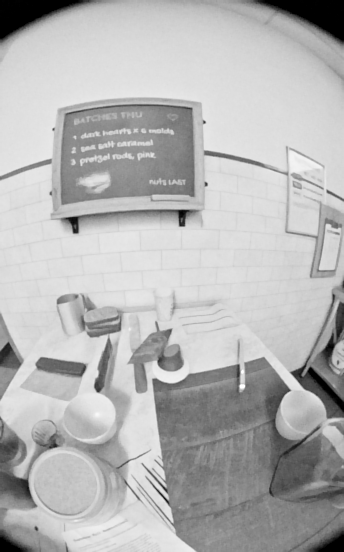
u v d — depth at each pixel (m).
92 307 0.657
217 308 0.649
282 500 0.089
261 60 0.277
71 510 0.065
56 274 0.581
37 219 0.489
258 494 0.114
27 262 0.538
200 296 0.717
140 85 0.348
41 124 0.340
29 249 0.522
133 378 0.370
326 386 1.002
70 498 0.080
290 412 0.235
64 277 0.592
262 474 0.145
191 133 0.459
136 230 0.577
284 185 0.582
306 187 0.591
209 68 0.325
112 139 0.430
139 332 0.547
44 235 0.518
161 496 0.132
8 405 0.226
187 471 0.172
